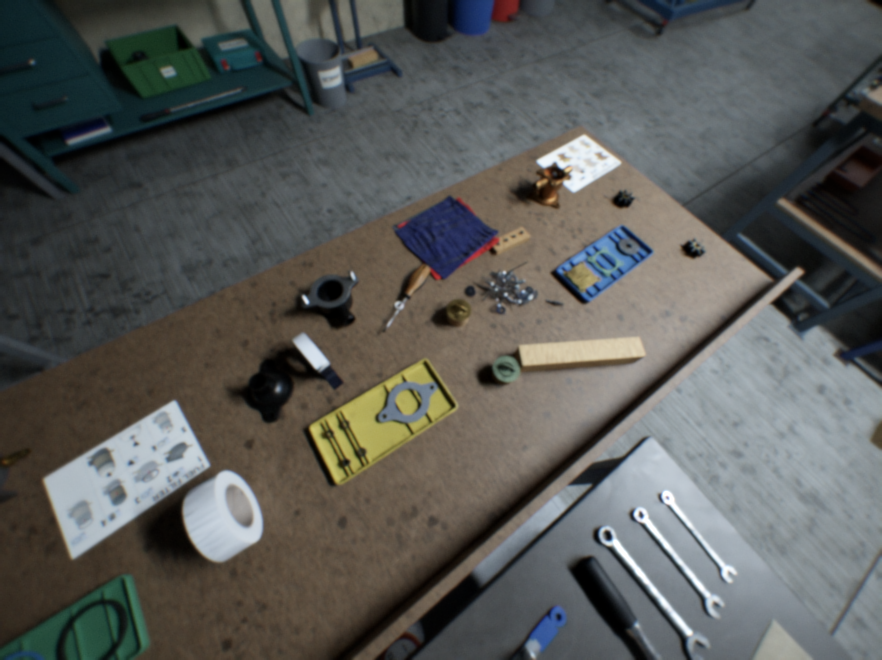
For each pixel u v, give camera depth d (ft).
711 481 4.978
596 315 2.553
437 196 2.944
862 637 4.307
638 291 2.676
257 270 5.908
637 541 1.935
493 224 2.857
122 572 1.704
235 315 2.335
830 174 5.798
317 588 1.735
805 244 7.170
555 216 2.948
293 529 1.835
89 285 5.552
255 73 7.217
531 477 2.037
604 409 2.249
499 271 2.606
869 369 5.988
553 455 2.100
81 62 5.177
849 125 4.476
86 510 1.800
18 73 4.912
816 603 4.427
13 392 2.021
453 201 2.880
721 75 9.787
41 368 4.944
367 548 1.824
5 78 4.878
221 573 1.732
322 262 2.570
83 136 6.014
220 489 1.614
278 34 8.141
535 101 8.588
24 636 1.542
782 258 6.951
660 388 2.129
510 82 8.856
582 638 1.730
